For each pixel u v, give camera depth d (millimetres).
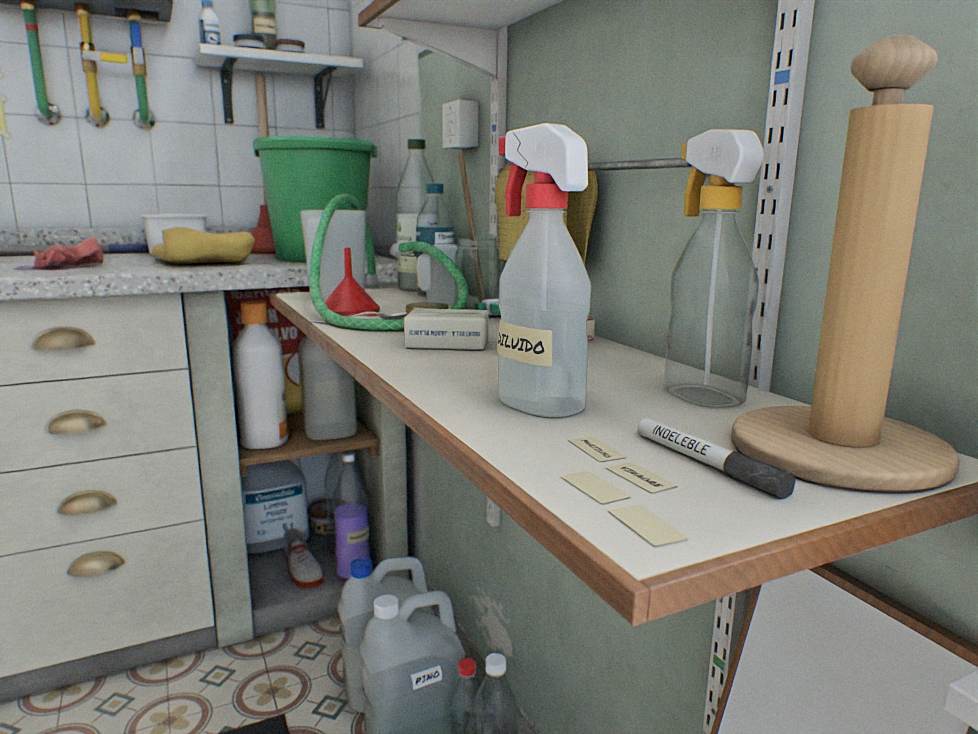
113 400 1360
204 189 1769
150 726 1360
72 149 1625
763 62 649
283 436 1624
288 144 1422
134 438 1393
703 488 441
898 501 425
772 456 466
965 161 499
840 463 447
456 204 1322
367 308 1056
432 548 1653
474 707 1419
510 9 949
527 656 1240
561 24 943
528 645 1232
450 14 979
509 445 513
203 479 1488
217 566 1545
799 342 644
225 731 1345
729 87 689
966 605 530
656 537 376
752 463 440
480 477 475
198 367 1431
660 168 792
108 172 1668
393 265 1500
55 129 1602
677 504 418
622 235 869
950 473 445
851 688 587
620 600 336
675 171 771
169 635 1517
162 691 1455
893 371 564
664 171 787
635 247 848
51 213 1636
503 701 1349
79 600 1417
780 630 654
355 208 1241
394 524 1721
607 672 1004
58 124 1602
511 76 1081
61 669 1457
